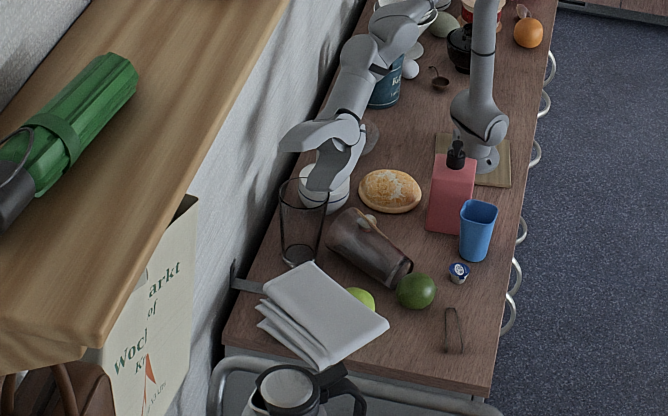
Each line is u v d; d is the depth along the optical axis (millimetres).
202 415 2236
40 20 1220
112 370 1450
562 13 4994
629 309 3620
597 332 3529
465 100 2585
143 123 1172
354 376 2184
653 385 3384
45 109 1099
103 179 1099
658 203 4045
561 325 3537
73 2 1296
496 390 3310
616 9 4984
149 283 1569
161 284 1596
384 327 2067
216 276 2153
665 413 3306
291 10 2380
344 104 2222
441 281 2342
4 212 997
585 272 3732
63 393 1215
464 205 2378
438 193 2409
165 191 1094
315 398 1789
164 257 1577
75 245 1026
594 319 3571
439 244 2427
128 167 1116
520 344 3459
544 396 3311
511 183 2609
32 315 958
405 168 2614
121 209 1069
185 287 1659
